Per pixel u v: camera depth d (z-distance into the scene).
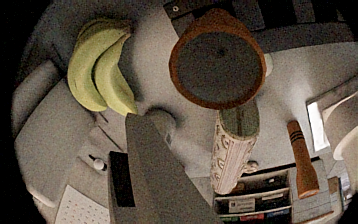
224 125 0.213
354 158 0.166
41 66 0.220
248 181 2.210
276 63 0.226
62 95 0.275
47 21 0.192
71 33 0.221
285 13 0.145
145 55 0.250
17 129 0.154
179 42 0.060
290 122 0.299
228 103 0.079
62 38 0.227
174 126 0.334
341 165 1.972
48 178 0.200
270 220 1.834
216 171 0.280
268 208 2.061
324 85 0.228
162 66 0.262
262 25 0.138
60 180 0.227
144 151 0.052
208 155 0.417
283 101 0.272
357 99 0.191
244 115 0.223
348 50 0.164
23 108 0.173
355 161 0.161
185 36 0.058
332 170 2.097
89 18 0.203
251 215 1.730
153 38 0.228
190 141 0.386
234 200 2.074
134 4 0.190
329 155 1.784
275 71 0.236
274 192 1.813
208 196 1.954
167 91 0.296
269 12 0.164
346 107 0.209
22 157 0.153
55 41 0.231
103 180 0.708
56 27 0.207
